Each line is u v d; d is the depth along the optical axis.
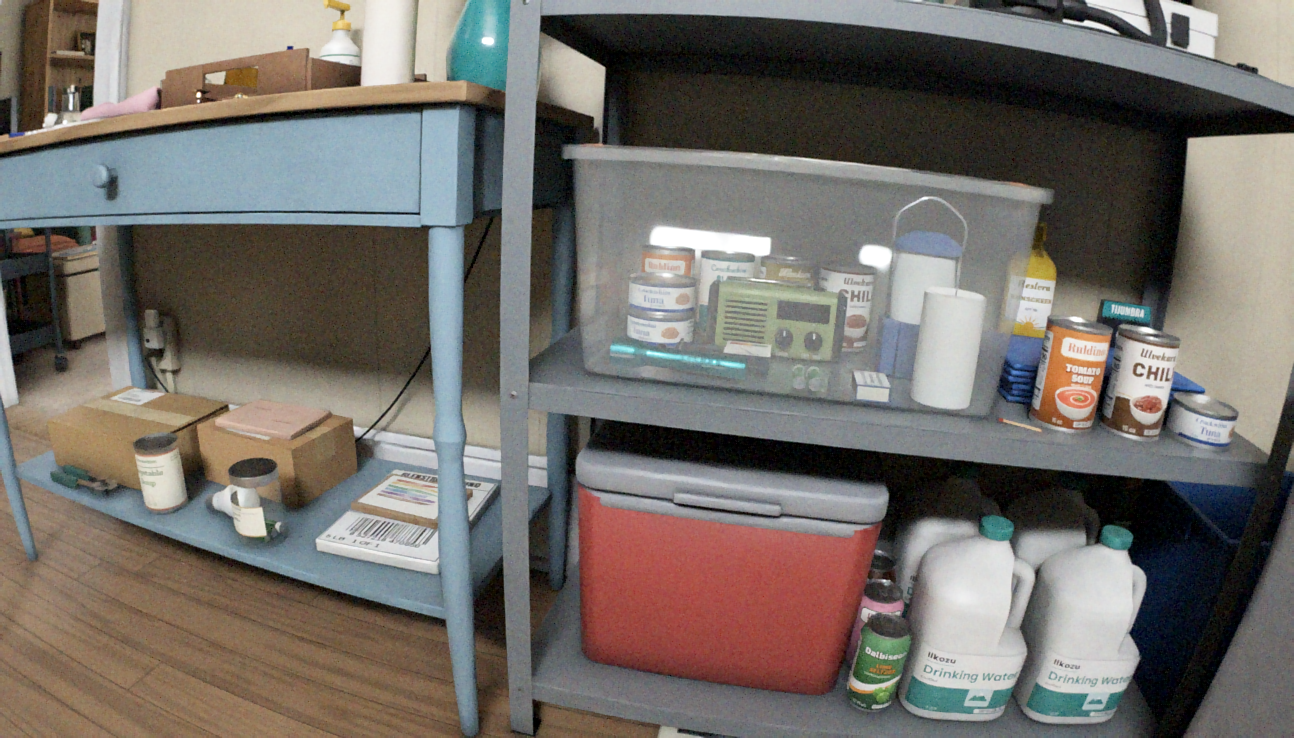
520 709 0.860
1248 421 0.927
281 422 1.074
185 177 0.722
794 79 0.975
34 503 1.266
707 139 1.028
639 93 1.031
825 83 0.967
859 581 0.775
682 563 0.811
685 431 0.915
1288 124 0.555
